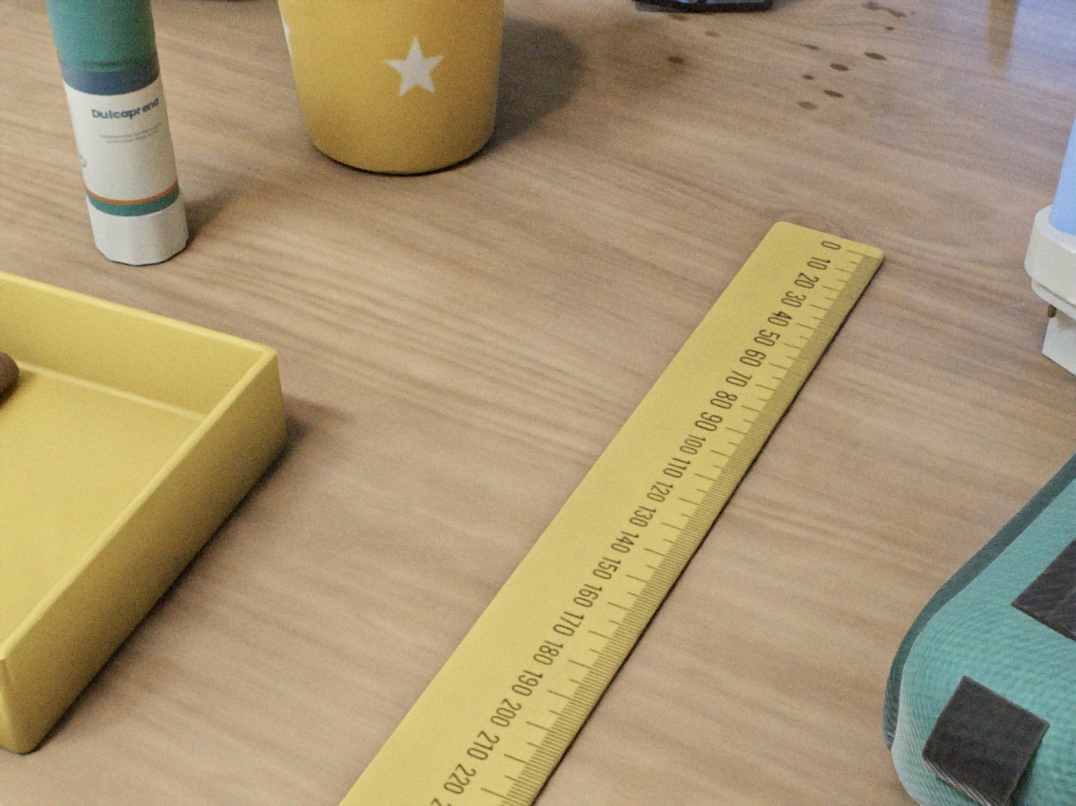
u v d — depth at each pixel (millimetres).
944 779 334
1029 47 612
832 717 386
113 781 363
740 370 468
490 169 538
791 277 501
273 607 401
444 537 421
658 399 458
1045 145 566
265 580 407
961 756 326
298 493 429
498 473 438
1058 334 477
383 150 523
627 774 372
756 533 428
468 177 534
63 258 493
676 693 389
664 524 424
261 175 528
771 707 387
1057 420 465
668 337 482
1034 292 507
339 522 422
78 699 378
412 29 494
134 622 392
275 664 389
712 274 505
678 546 418
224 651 391
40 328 442
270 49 582
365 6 488
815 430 457
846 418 461
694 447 445
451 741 372
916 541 429
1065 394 473
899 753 354
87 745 370
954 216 533
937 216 533
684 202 531
